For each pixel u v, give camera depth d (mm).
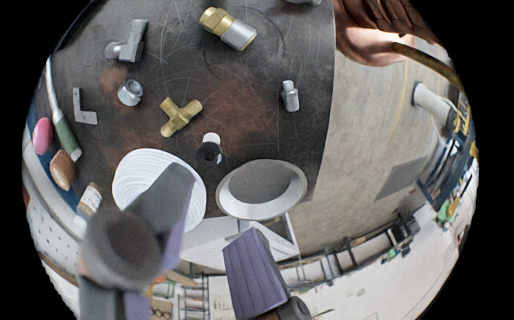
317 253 3865
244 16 122
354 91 1053
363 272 3338
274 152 249
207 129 210
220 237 531
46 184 148
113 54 103
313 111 208
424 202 4054
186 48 138
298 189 266
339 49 355
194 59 149
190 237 622
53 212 161
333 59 159
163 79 157
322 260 3998
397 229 3607
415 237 3357
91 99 141
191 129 207
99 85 134
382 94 1060
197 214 243
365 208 2477
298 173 229
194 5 104
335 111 1172
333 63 162
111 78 135
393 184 2112
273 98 192
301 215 2188
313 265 3944
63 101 116
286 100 180
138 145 209
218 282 3900
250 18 124
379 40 271
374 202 2403
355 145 1437
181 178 52
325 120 219
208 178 270
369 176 1828
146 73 146
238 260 70
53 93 84
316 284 2941
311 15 121
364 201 2277
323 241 3206
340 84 1016
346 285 3220
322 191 1868
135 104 154
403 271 2718
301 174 231
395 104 1124
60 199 201
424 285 1702
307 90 187
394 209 3040
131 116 177
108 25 81
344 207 2262
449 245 1885
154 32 115
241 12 118
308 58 159
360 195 2112
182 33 125
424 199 3714
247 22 127
